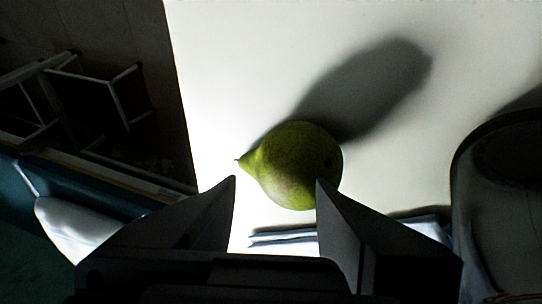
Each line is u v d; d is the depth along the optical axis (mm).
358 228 89
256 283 63
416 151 199
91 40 1461
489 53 149
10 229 1473
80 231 830
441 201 217
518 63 147
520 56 145
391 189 228
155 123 1682
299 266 70
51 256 1374
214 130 260
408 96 178
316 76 192
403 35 159
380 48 167
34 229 1339
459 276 73
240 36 195
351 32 168
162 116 1621
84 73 1640
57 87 1446
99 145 1875
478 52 151
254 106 227
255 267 69
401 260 73
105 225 823
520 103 158
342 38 171
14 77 1327
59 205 883
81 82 1351
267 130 237
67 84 1401
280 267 70
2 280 1289
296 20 175
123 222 833
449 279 73
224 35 199
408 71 169
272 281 64
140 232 83
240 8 183
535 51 142
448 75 163
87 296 68
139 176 1751
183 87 242
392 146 204
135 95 1596
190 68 227
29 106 2093
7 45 1743
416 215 235
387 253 75
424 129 187
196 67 224
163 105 1562
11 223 1431
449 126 180
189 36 209
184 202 108
